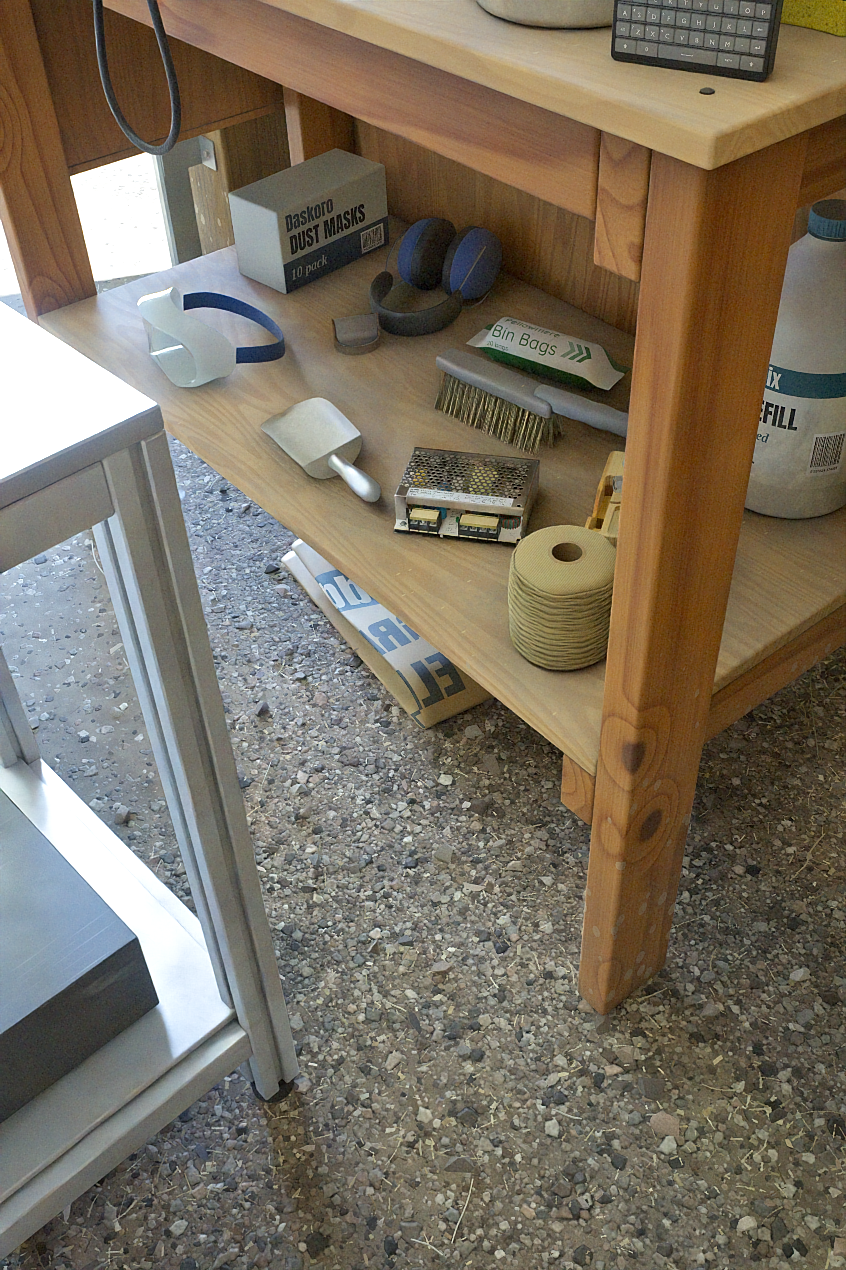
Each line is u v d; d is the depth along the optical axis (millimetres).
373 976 1251
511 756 1462
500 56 692
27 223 1513
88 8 1485
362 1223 1073
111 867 1177
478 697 1500
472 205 1618
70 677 1589
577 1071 1168
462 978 1245
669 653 894
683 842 1100
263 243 1574
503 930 1285
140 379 1459
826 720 1485
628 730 935
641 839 1037
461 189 1620
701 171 641
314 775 1451
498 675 1072
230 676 1579
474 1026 1206
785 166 681
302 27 855
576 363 1369
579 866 1341
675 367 720
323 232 1595
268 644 1621
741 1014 1204
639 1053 1178
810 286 1077
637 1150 1110
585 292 1523
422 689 1476
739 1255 1042
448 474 1229
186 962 1097
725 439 790
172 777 857
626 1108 1139
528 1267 1042
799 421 1136
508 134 741
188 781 833
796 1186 1081
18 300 2351
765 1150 1105
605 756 978
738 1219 1063
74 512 661
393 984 1243
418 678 1483
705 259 679
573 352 1372
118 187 2725
